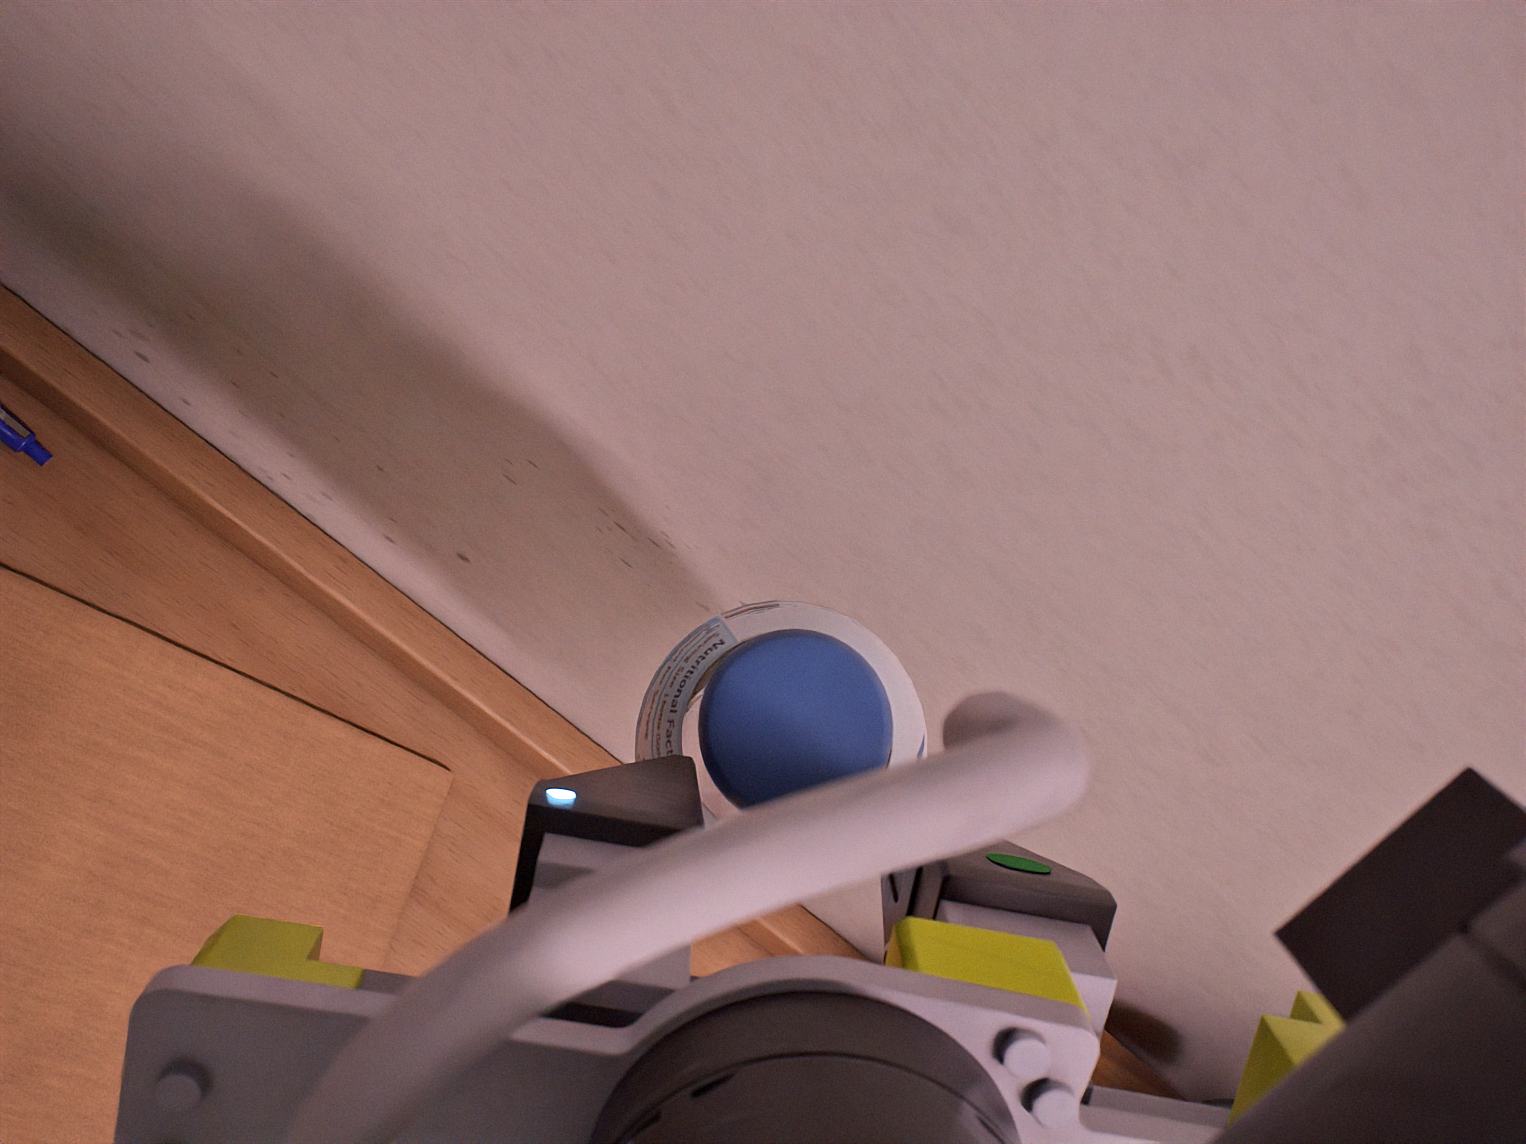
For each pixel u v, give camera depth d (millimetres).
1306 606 366
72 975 451
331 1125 83
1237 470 340
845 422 381
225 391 492
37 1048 440
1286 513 345
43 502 495
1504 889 96
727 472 417
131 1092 161
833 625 272
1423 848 103
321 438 491
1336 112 267
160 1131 163
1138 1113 189
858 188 321
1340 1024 187
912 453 380
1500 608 342
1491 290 281
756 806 224
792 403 383
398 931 524
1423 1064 78
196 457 513
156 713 491
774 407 387
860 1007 158
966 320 338
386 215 391
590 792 204
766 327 366
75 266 470
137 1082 161
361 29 344
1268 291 300
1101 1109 171
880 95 301
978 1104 152
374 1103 82
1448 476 318
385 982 184
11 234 470
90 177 431
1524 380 293
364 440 481
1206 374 323
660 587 478
